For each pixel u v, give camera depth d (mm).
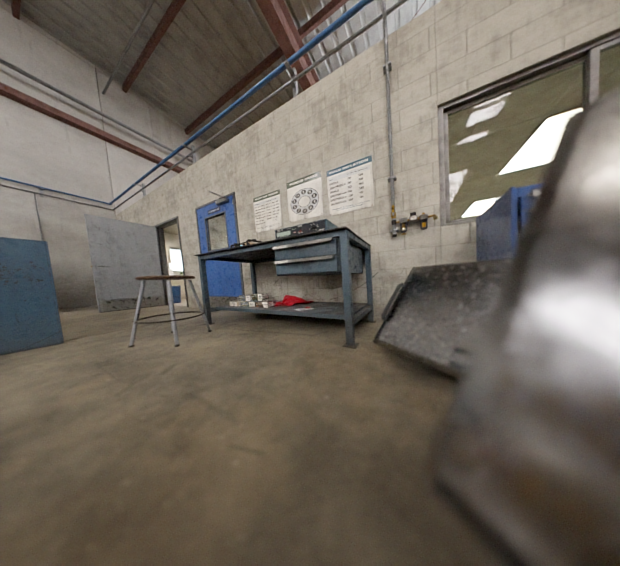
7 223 3284
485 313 576
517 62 1057
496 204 867
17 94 3312
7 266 1138
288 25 3539
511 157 2529
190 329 1567
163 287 3578
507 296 204
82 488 351
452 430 171
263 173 2065
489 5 1091
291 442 432
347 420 492
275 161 1968
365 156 1512
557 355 152
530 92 1619
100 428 499
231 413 536
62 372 848
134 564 252
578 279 170
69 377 797
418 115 1310
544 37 1000
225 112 2135
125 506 319
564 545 106
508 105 1736
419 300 797
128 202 4715
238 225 2347
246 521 292
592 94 959
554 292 177
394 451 399
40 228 3560
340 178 1629
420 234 1370
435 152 1281
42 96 3646
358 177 1551
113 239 2977
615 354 132
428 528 276
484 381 176
